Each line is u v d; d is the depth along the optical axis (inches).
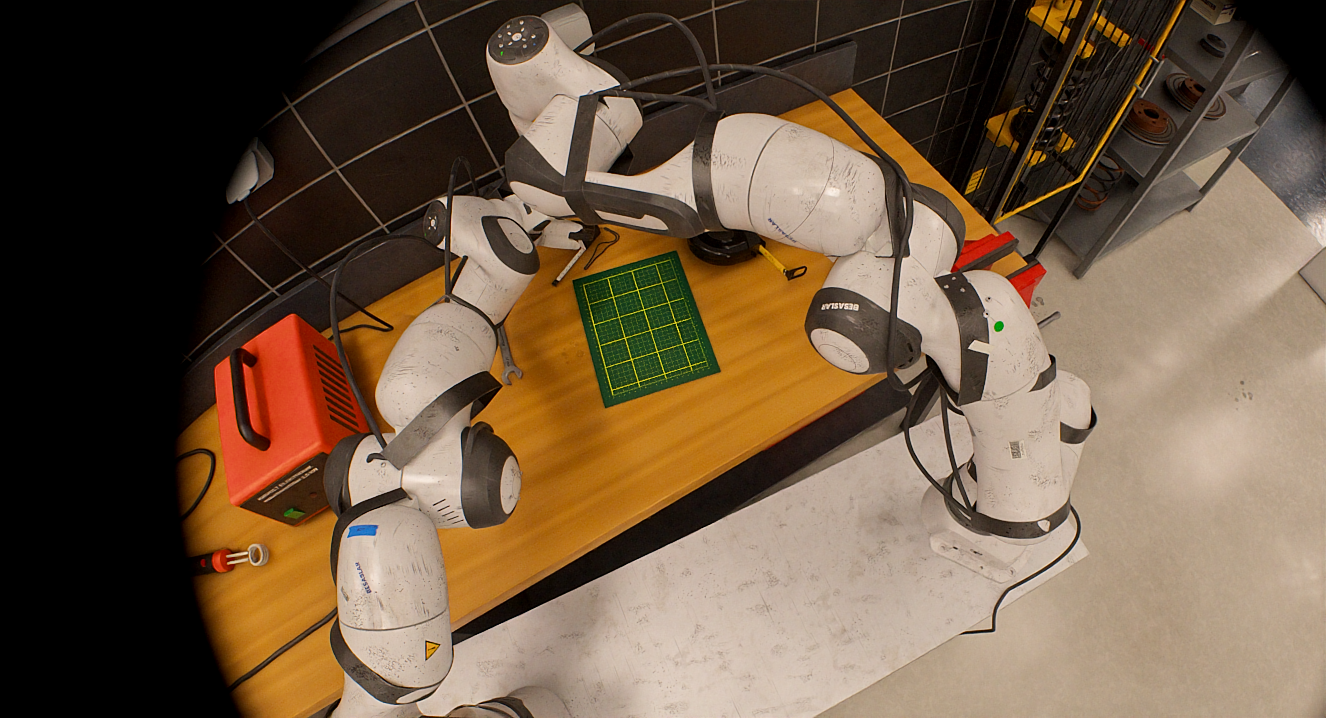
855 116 49.84
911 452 28.01
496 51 19.87
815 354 40.11
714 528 39.09
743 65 21.07
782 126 18.96
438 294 41.22
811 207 18.47
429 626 20.17
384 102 30.14
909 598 37.69
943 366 21.91
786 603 37.33
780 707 34.87
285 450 29.12
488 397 26.21
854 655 36.21
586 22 32.15
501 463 23.08
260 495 28.86
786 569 38.17
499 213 32.14
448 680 34.54
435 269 42.04
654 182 20.04
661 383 38.70
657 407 38.14
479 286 31.07
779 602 37.34
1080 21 39.35
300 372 31.07
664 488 36.00
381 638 18.82
